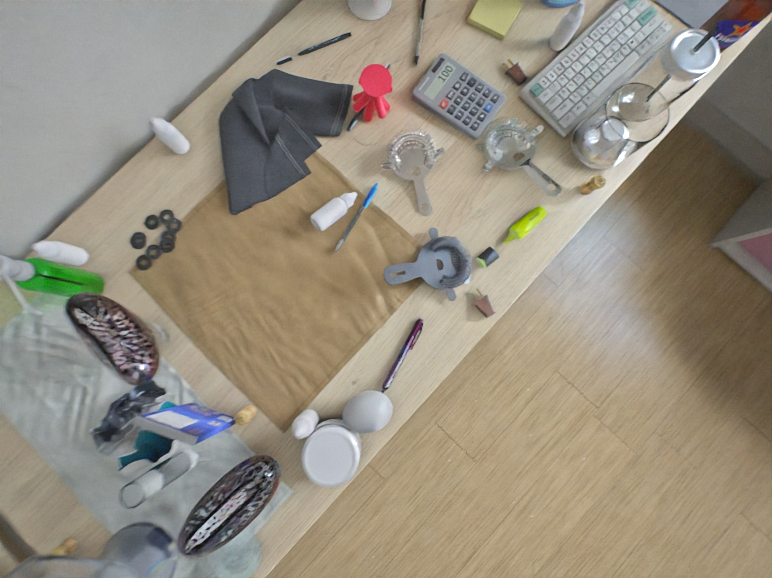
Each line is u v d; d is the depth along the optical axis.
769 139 1.339
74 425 0.632
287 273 0.663
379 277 0.662
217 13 0.648
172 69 0.659
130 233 0.673
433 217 0.676
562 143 0.693
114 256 0.668
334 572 1.280
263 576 0.606
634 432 1.335
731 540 1.293
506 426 1.337
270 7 0.723
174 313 0.655
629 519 1.301
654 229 1.423
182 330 0.651
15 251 0.680
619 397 1.349
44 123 0.563
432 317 0.655
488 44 0.717
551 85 0.679
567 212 0.678
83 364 0.644
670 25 0.701
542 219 0.676
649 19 0.699
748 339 1.374
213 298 0.658
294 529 0.614
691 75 0.564
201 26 0.643
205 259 0.666
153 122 0.602
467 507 1.305
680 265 1.406
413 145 0.669
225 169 0.671
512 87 0.706
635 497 1.309
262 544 0.611
